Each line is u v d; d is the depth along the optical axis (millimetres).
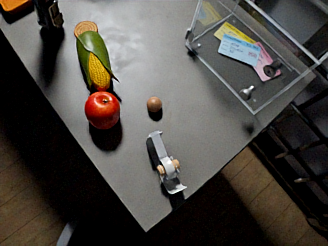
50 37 542
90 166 1339
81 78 505
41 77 508
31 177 1323
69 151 1368
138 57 519
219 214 1239
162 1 571
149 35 537
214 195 1274
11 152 1371
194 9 561
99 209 1263
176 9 562
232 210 1244
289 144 1019
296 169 1108
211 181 1298
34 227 1234
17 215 1255
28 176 1325
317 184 974
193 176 436
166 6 565
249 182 1289
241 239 1193
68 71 511
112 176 440
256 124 465
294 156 1011
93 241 1025
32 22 559
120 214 1253
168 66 510
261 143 1237
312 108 823
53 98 492
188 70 507
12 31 552
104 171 443
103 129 469
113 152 454
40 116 1440
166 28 543
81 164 1343
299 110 850
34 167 1341
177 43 529
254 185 1283
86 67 457
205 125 467
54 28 523
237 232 1205
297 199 1248
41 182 1313
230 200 1261
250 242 1186
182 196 425
